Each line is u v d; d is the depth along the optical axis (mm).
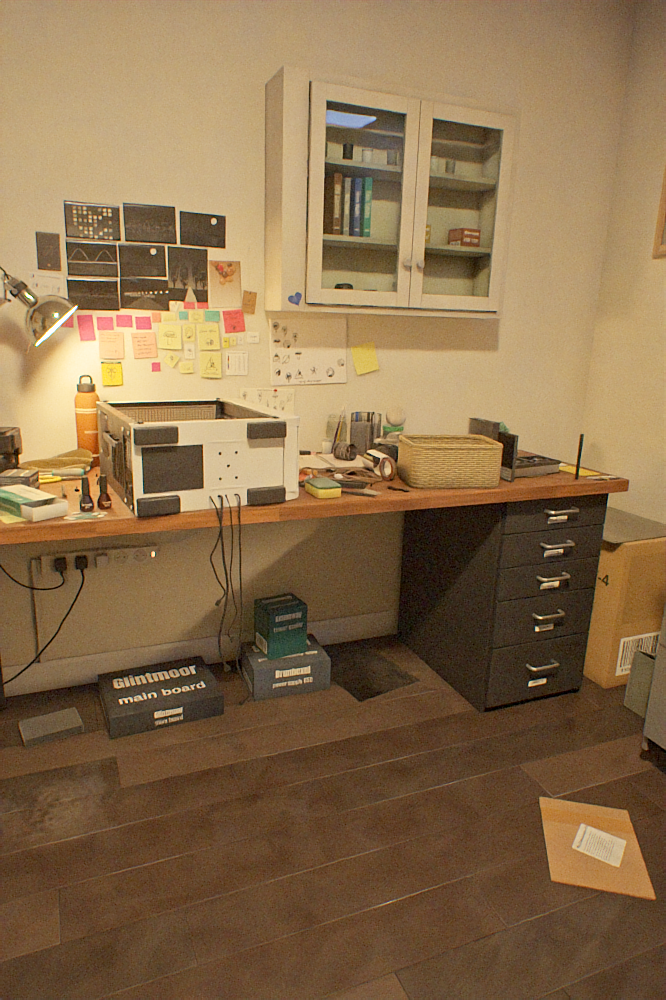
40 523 1409
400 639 2578
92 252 1904
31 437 1968
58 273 1887
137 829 1582
